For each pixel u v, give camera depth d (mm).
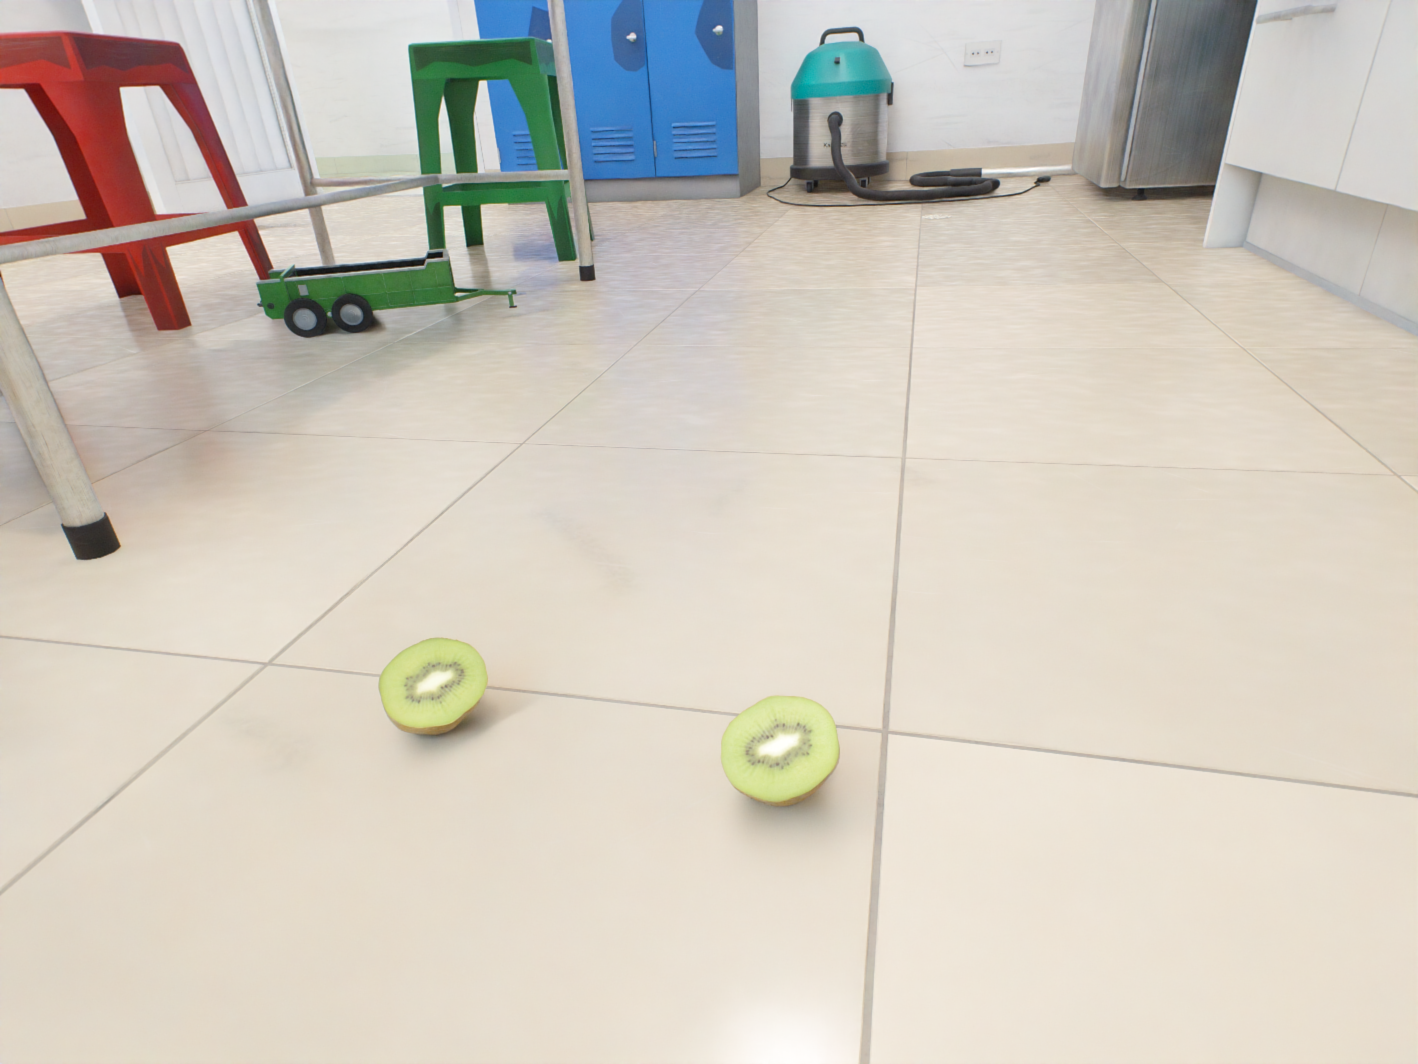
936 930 355
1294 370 973
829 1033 319
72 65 1341
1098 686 491
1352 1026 314
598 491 778
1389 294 1130
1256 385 935
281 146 3626
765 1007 329
